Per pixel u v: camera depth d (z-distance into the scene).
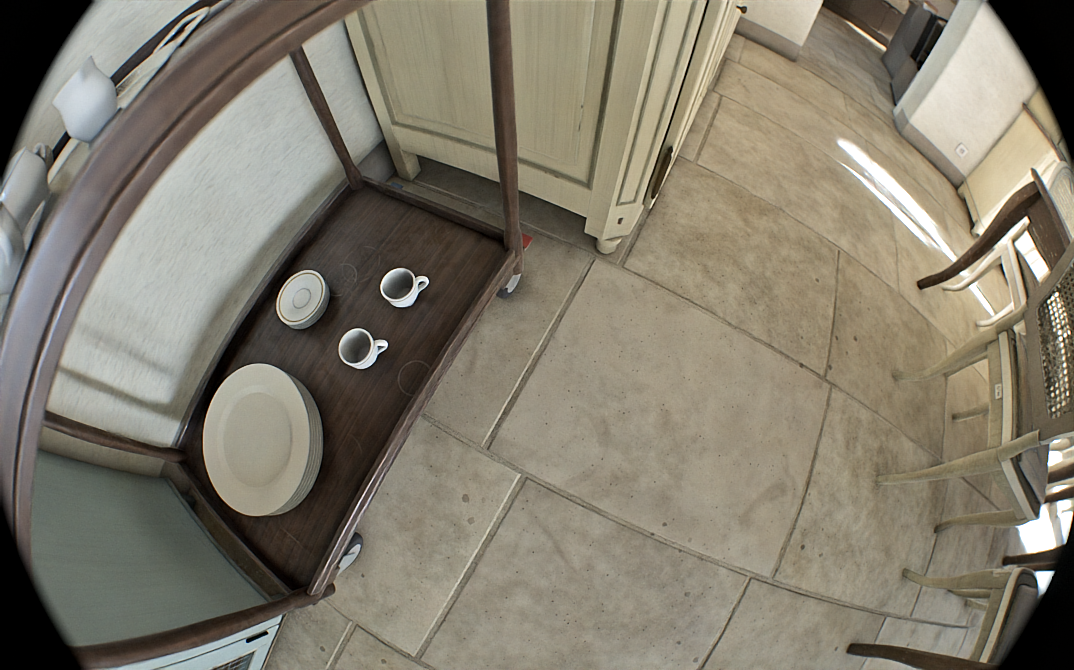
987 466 0.359
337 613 0.624
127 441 0.386
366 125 0.831
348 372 0.624
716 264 0.938
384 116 0.796
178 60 0.081
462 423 0.789
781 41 1.429
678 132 0.590
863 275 0.954
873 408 0.799
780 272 0.939
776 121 1.212
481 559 0.691
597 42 0.441
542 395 0.813
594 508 0.735
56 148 0.119
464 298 0.676
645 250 0.946
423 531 0.707
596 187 0.719
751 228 0.988
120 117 0.069
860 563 0.649
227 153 0.510
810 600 0.629
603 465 0.763
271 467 0.510
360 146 0.857
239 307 0.724
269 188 0.660
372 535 0.698
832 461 0.754
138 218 0.379
